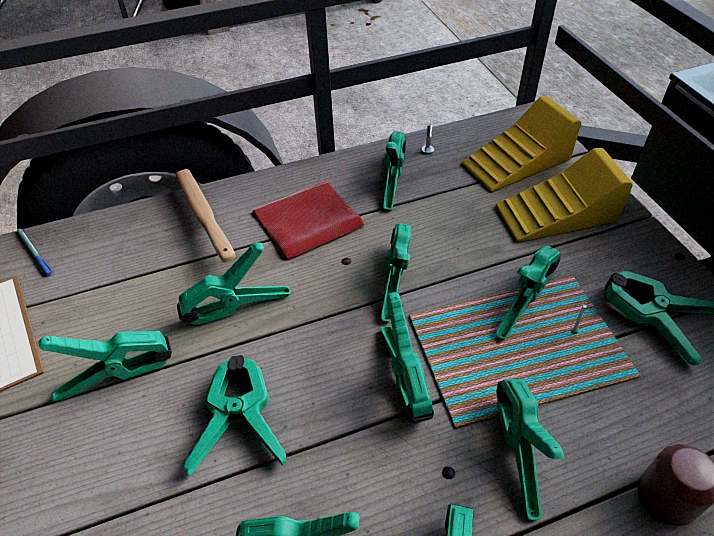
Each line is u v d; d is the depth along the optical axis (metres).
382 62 1.164
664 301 0.929
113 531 0.757
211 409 0.839
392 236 1.029
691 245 1.621
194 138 1.210
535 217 1.072
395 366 0.839
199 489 0.791
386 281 1.018
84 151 1.141
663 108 1.039
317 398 0.875
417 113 2.051
